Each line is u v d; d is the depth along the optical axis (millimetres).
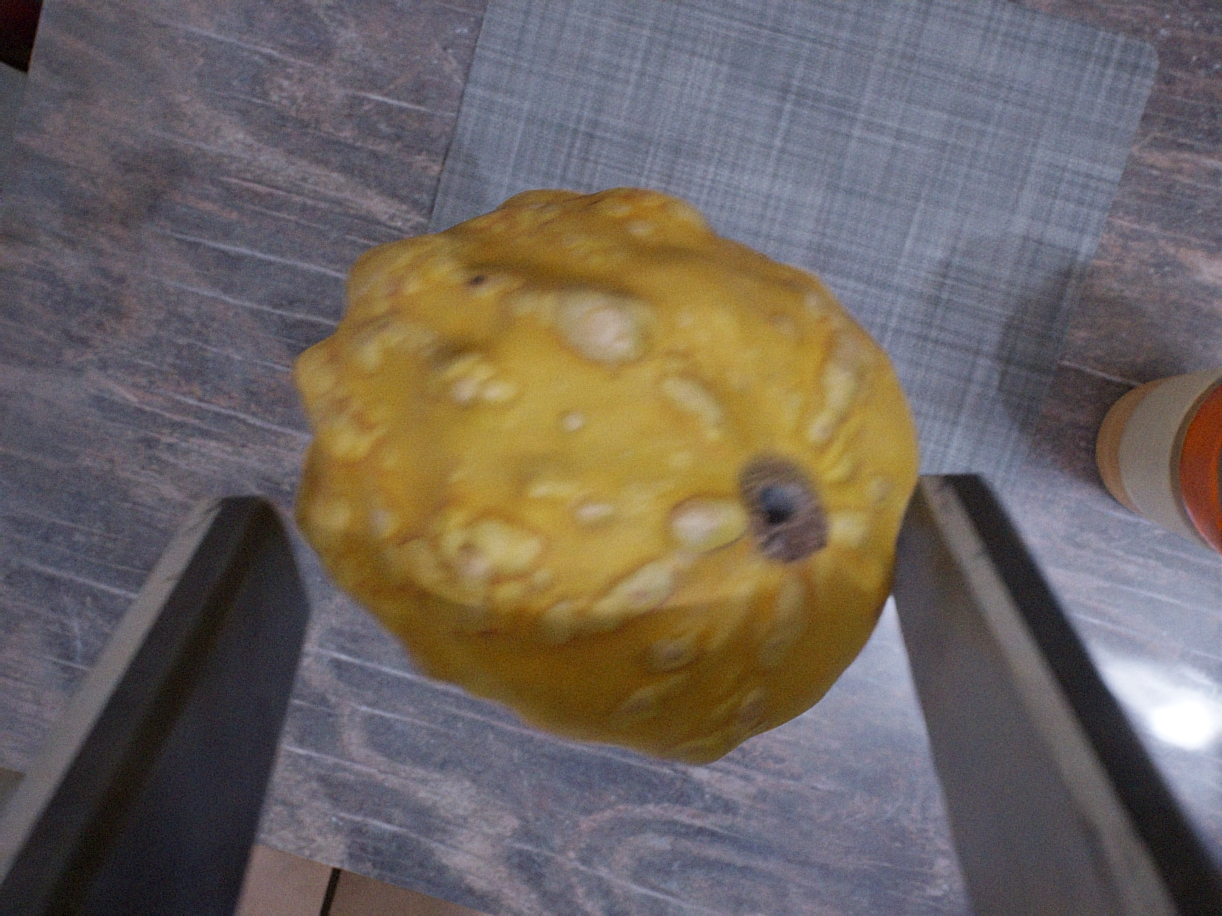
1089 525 388
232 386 402
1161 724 394
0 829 74
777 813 405
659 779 407
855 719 400
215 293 399
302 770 415
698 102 380
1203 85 372
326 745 413
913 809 402
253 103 392
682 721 89
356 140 391
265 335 400
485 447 86
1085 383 384
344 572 99
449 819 413
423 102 388
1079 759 75
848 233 381
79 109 396
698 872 409
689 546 83
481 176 387
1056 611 90
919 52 374
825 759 402
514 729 408
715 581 85
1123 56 370
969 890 96
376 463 93
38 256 402
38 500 411
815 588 89
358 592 98
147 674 87
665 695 87
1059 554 390
